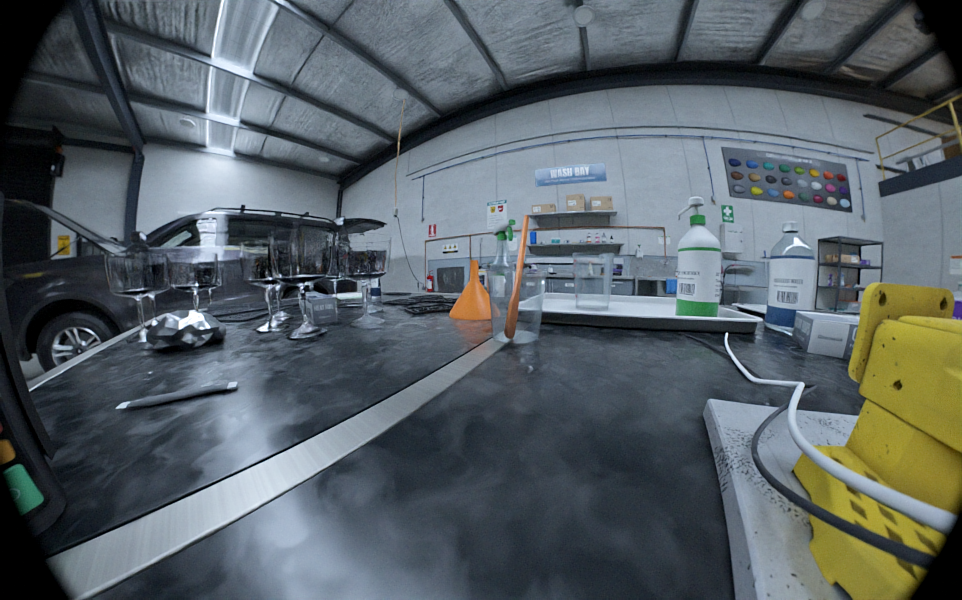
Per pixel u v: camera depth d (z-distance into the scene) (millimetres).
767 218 1813
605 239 3105
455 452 99
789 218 1579
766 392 90
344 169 5892
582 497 66
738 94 1568
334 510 52
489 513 62
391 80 2761
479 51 2363
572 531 51
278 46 1304
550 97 3189
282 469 62
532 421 126
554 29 1910
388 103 3472
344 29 1525
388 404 140
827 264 1165
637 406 125
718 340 223
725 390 113
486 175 4066
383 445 98
